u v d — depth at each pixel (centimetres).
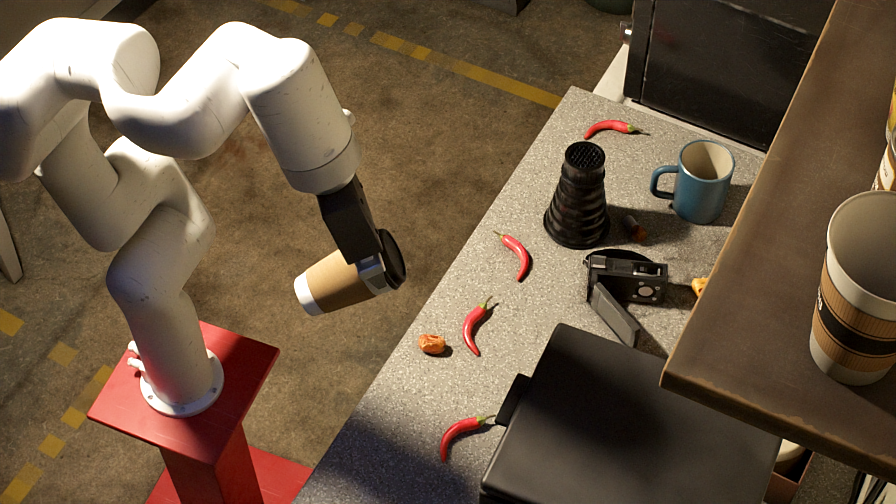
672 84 187.8
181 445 171.8
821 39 99.9
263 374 179.6
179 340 163.6
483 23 335.8
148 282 152.8
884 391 78.0
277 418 257.2
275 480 246.3
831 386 78.3
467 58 326.8
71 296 277.1
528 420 114.5
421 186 298.1
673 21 178.8
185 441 172.2
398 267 125.3
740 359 79.8
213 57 109.8
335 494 146.3
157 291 153.6
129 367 180.1
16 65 121.3
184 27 335.8
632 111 187.1
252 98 106.0
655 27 181.4
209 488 193.1
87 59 118.6
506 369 157.7
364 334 270.9
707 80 183.6
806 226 87.0
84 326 271.8
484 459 149.4
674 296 164.9
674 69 185.4
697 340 80.8
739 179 178.3
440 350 158.2
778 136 92.7
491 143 307.1
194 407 174.7
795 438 77.5
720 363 79.6
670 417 114.5
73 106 135.6
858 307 71.2
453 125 311.1
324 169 111.4
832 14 102.0
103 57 116.2
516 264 168.5
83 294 277.5
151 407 175.4
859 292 70.2
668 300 164.5
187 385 171.6
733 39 175.4
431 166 302.3
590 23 336.0
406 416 153.3
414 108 314.9
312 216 292.2
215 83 108.5
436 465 148.9
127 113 110.2
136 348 178.1
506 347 159.9
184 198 157.8
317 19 337.2
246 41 110.5
